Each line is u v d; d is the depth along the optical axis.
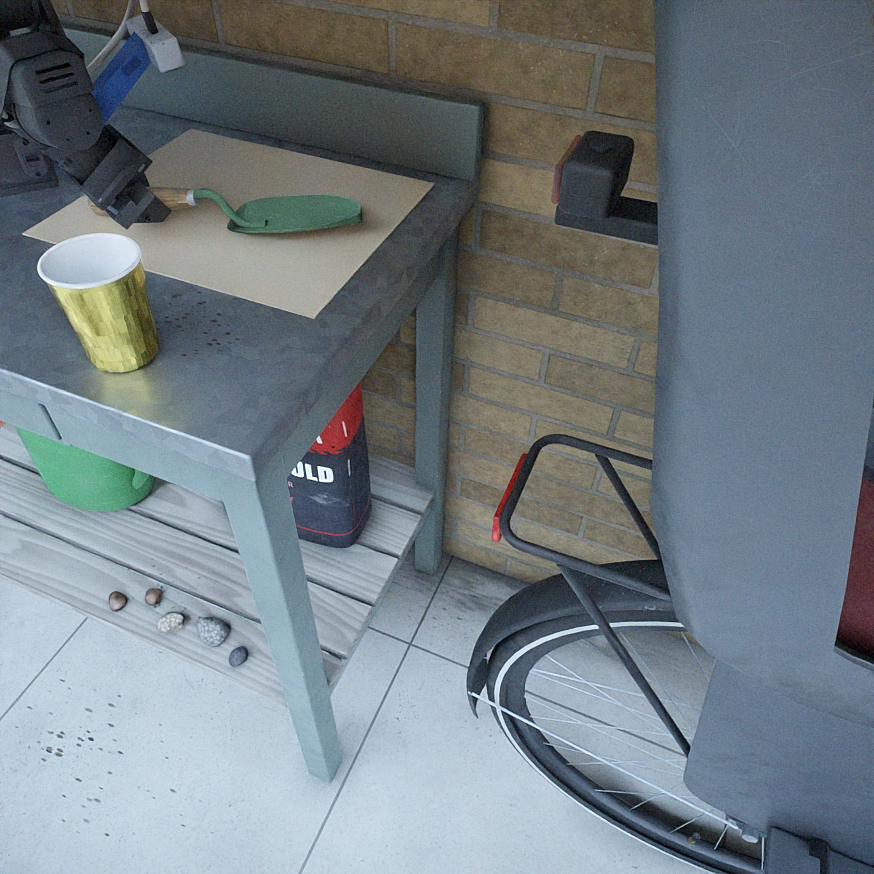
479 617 1.387
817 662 0.428
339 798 1.154
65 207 0.792
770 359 0.311
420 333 1.010
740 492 0.366
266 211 0.771
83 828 1.115
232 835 1.113
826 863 0.666
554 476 1.195
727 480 0.365
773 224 0.278
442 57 0.798
